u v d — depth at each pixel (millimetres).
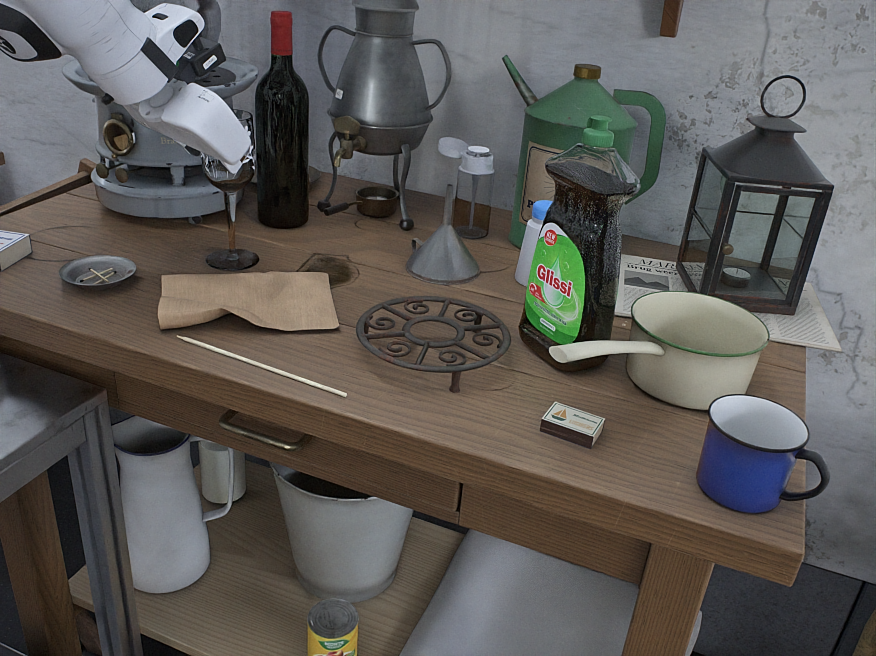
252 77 1159
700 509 714
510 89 1299
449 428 794
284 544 1489
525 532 861
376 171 1451
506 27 1261
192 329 926
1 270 1017
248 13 1419
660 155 1141
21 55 850
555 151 1120
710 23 1151
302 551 1334
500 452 766
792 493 708
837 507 1379
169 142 1130
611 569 838
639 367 873
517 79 1146
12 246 1032
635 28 1191
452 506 879
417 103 1183
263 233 1191
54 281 1006
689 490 736
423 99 1195
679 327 954
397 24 1137
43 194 1427
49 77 1647
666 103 1218
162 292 975
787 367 955
